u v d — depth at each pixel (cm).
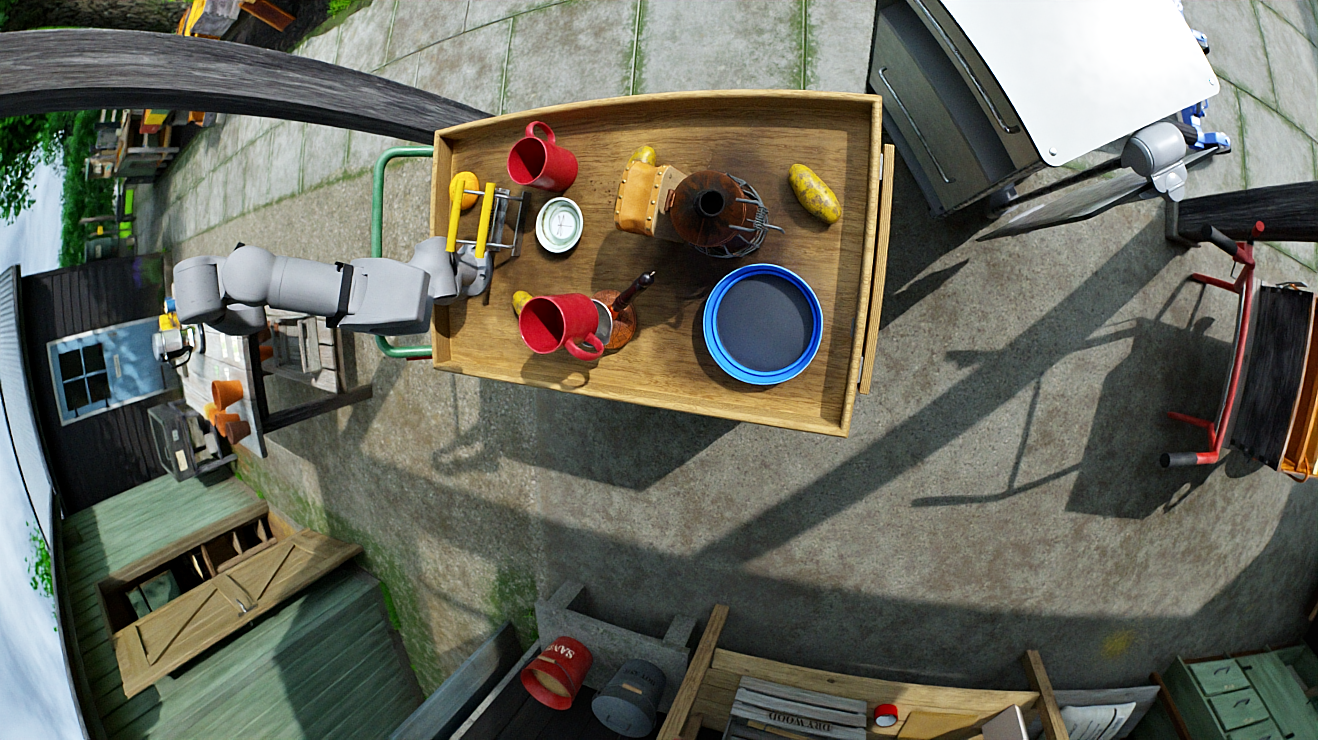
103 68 20.6
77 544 165.9
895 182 122.9
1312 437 47.1
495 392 191.6
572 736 162.9
